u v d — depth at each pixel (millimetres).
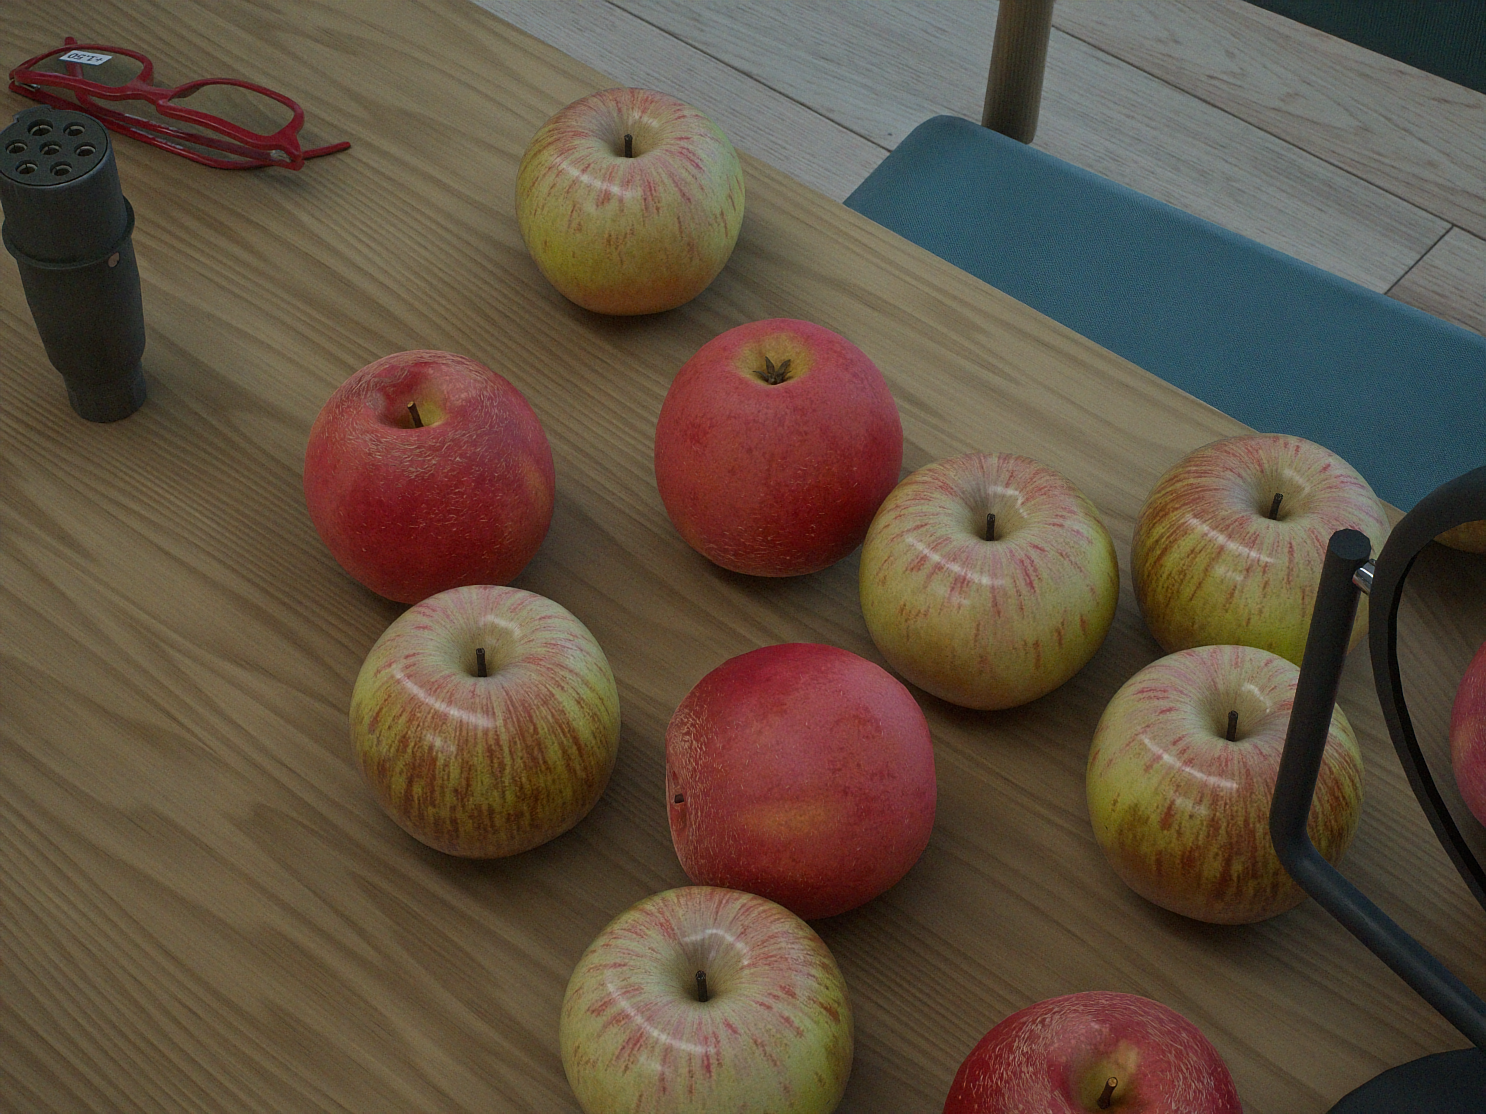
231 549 964
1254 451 897
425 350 927
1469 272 2143
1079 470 986
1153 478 984
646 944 779
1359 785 835
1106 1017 760
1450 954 857
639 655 934
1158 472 985
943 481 890
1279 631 877
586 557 961
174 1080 831
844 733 817
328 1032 842
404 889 874
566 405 1007
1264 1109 824
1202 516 882
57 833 889
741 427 905
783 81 2290
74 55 1111
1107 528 899
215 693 924
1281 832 767
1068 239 1474
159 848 885
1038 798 896
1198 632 887
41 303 957
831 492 909
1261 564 872
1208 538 878
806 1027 769
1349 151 2233
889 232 1065
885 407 922
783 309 1038
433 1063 835
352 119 1108
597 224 985
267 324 1035
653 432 999
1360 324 1432
